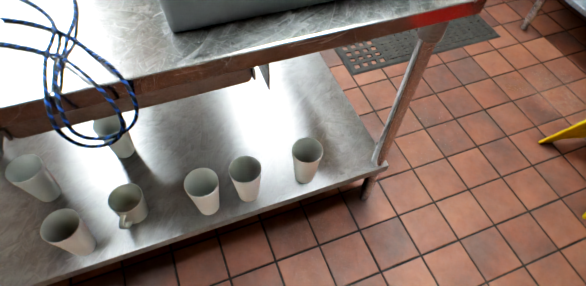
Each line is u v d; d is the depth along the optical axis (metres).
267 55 0.609
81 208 1.102
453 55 1.938
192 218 1.099
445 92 1.787
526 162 1.577
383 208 1.428
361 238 1.357
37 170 1.080
